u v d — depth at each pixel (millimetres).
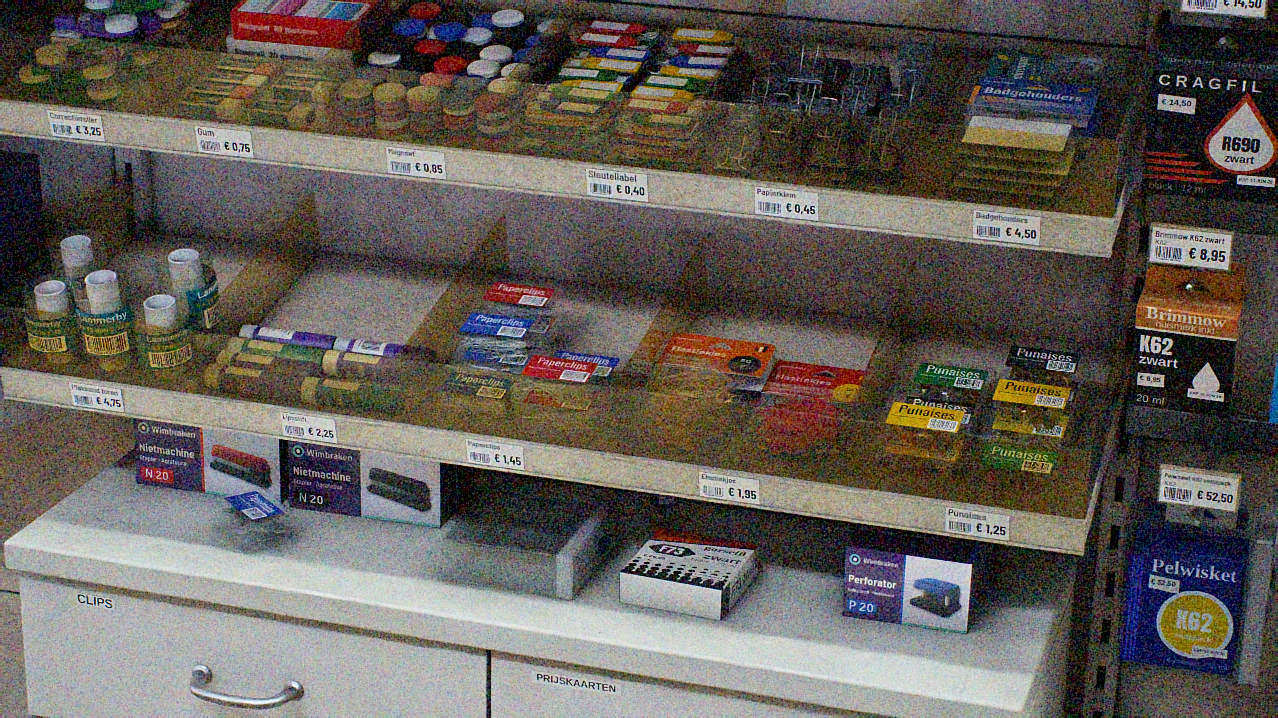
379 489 2417
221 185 2569
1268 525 2138
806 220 2079
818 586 2307
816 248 2389
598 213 2448
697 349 2294
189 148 2240
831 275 2393
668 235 2432
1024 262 2330
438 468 2391
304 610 2281
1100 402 2245
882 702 2127
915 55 2157
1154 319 2062
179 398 2325
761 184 2074
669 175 2097
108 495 2471
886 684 2124
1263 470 2324
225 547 2360
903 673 2144
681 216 2422
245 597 2296
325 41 2282
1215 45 2210
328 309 2449
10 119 2286
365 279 2498
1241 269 2079
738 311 2412
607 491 2509
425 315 2431
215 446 2459
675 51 2230
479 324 2293
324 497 2437
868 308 2393
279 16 2282
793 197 2072
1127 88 2204
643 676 2215
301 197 2545
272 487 2455
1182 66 1987
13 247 2443
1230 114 1990
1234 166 2013
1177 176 2030
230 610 2331
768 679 2154
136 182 2576
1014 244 2030
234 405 2309
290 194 2547
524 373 2215
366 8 2289
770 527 2433
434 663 2280
